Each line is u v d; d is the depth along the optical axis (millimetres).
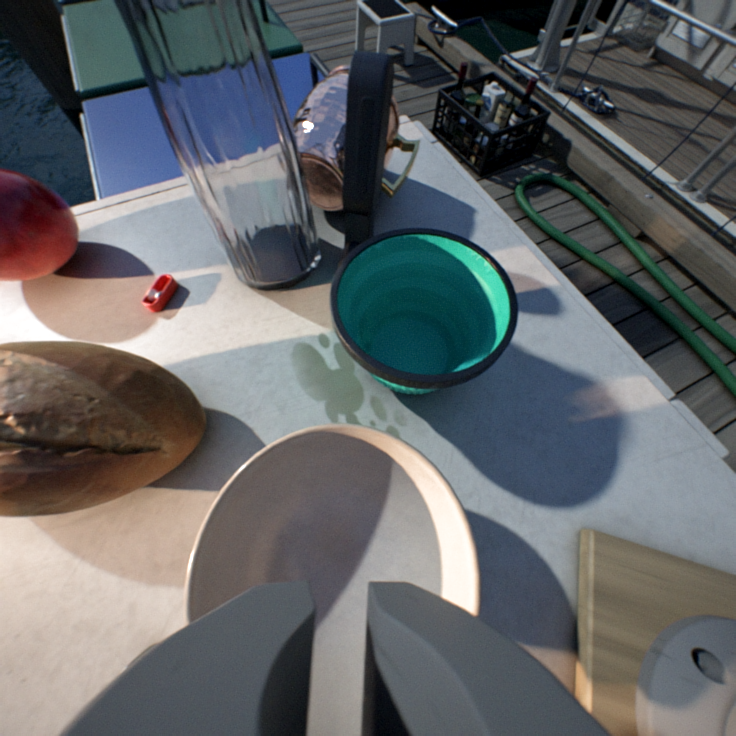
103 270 293
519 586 194
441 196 340
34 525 205
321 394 243
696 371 1136
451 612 73
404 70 1988
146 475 188
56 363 171
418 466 173
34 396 162
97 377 175
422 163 363
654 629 175
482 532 206
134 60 683
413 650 62
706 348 1135
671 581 185
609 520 210
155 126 584
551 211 1472
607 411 242
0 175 237
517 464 225
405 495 189
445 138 1645
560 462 225
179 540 202
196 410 210
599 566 188
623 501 215
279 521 189
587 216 1460
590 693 164
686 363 1149
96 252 302
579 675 173
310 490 197
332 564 193
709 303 1261
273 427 234
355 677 153
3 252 235
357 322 227
